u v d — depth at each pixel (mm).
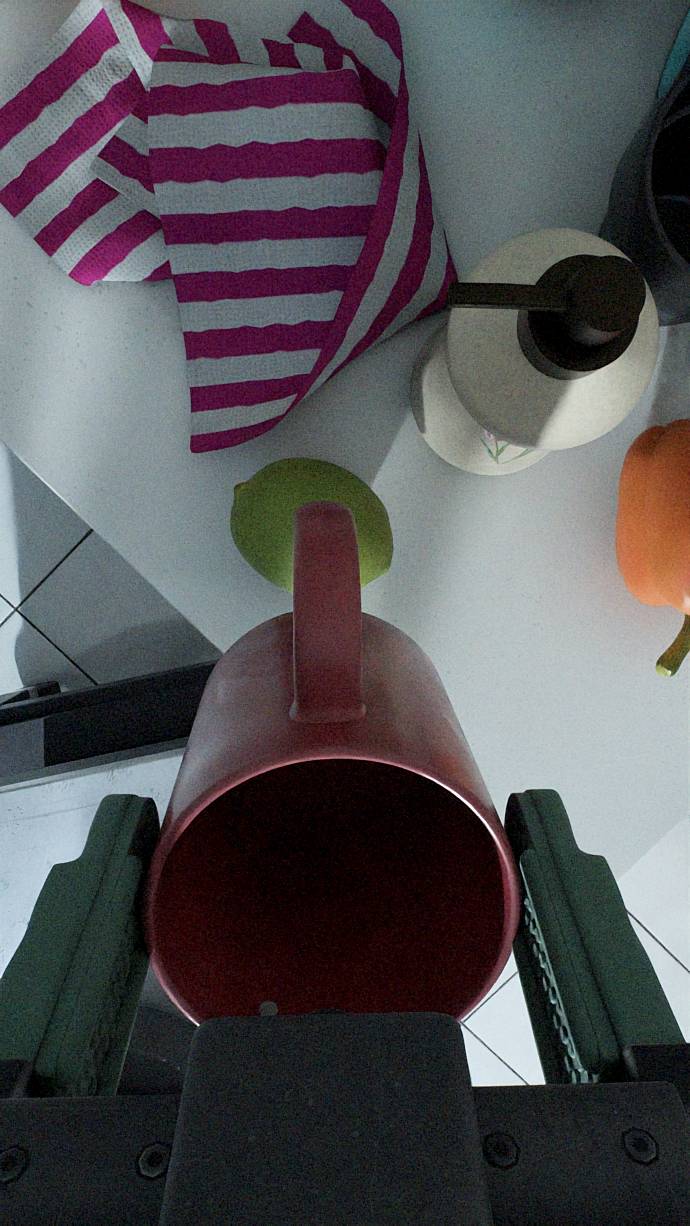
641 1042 126
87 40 349
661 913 1216
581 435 257
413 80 357
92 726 930
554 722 397
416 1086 86
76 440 373
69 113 352
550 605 390
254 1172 78
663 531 323
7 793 551
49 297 365
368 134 326
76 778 551
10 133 353
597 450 381
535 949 164
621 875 409
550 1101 108
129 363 369
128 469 376
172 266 350
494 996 1226
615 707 397
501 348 243
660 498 324
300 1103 84
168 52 326
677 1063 122
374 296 333
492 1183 98
